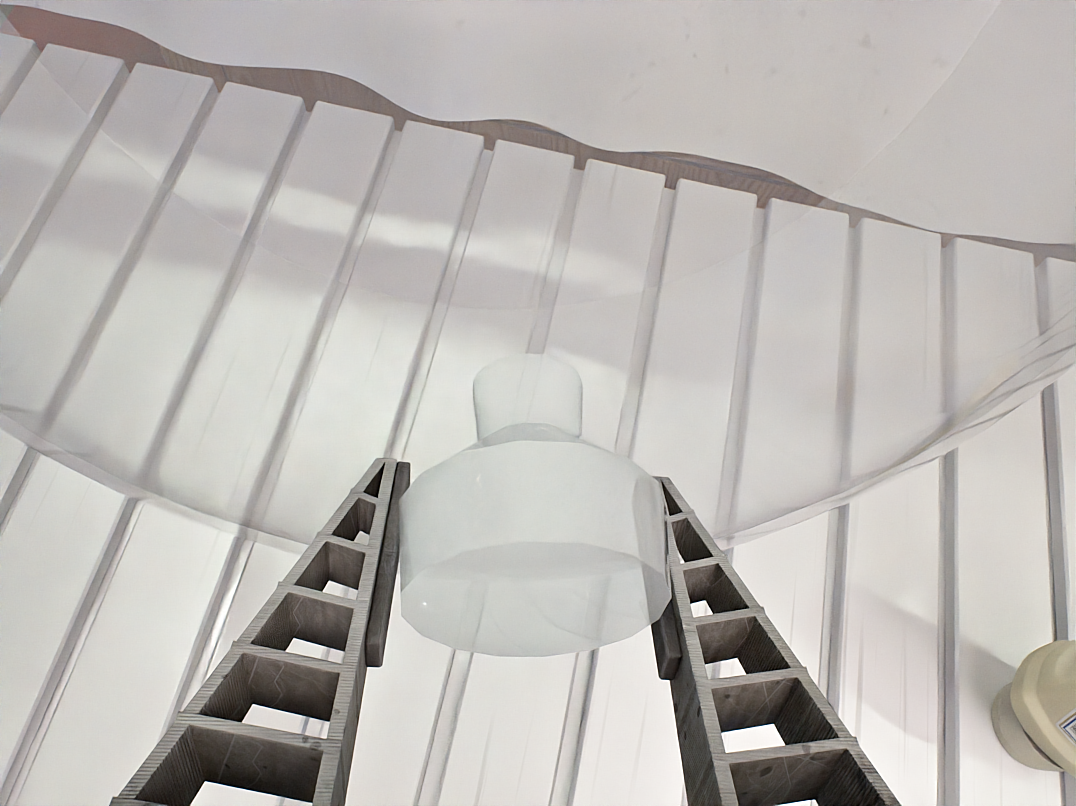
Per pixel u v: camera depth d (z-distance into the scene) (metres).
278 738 0.080
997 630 0.412
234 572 0.407
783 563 0.418
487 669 0.386
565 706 0.382
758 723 0.099
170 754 0.078
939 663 0.415
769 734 0.384
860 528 0.428
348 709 0.084
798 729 0.095
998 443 0.454
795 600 0.410
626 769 0.373
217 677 0.085
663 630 0.100
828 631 0.417
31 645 0.376
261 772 0.084
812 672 0.397
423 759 0.368
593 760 0.374
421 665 0.385
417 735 0.372
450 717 0.388
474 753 0.371
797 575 0.416
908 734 0.388
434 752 0.381
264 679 0.091
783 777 0.088
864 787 0.085
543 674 0.387
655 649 0.103
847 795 0.087
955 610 0.416
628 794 0.369
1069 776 0.393
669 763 0.375
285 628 0.098
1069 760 0.347
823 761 0.087
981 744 0.389
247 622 0.387
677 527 0.116
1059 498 0.446
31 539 0.395
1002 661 0.406
